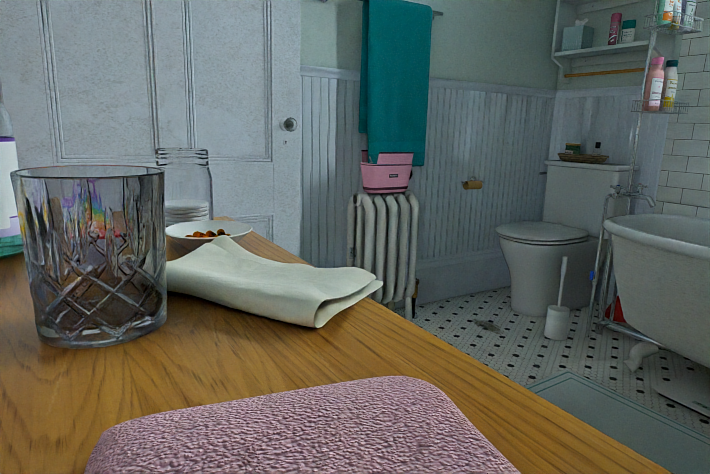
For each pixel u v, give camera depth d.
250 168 1.883
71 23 1.507
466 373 0.260
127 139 1.652
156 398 0.228
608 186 2.423
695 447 1.467
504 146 2.721
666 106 1.972
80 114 1.567
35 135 1.506
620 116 2.541
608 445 0.203
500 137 2.691
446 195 2.570
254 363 0.264
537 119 2.816
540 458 0.194
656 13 1.852
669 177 2.360
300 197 2.131
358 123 2.207
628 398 1.729
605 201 2.116
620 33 2.508
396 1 2.089
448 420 0.179
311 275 0.392
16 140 1.484
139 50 1.617
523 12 2.600
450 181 2.565
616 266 1.976
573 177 2.584
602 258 2.571
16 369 0.250
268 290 0.326
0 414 0.212
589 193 2.514
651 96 1.912
